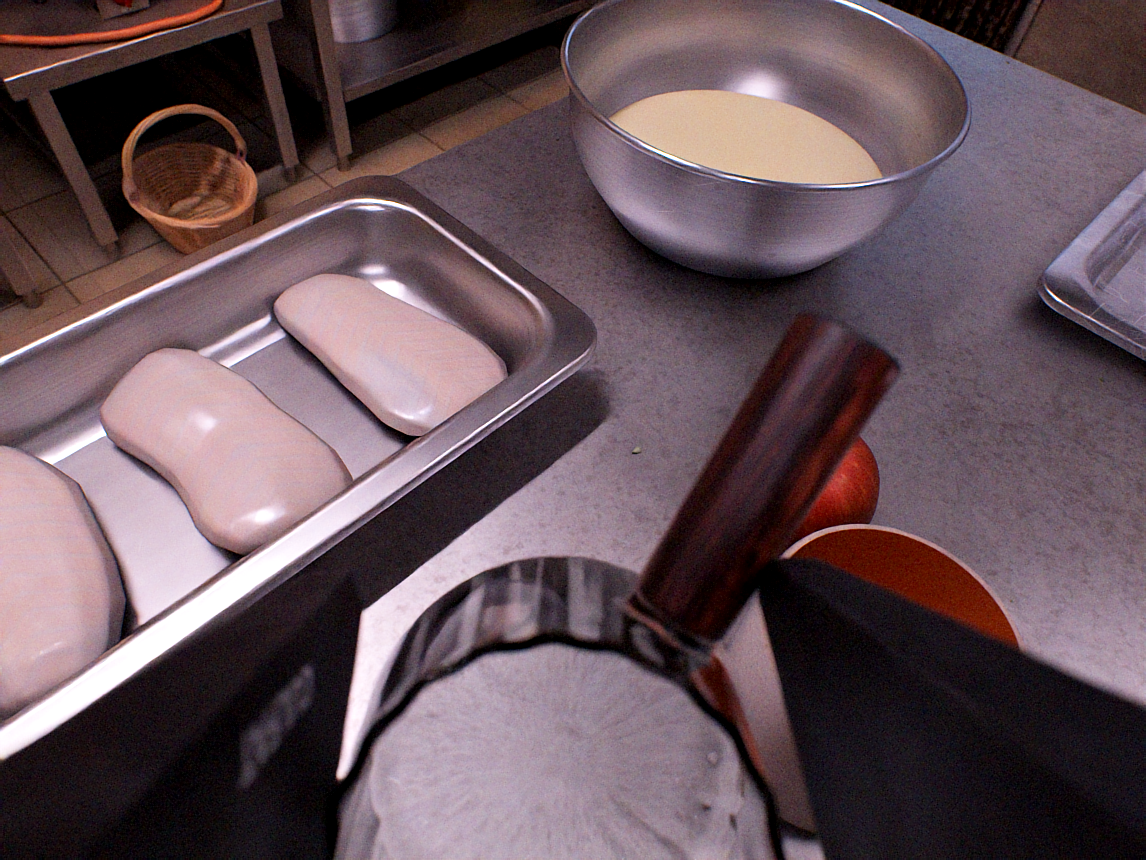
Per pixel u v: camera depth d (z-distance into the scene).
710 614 0.113
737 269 0.427
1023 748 0.055
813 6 0.491
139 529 0.329
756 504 0.112
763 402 0.115
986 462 0.382
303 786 0.085
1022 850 0.055
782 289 0.451
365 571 0.325
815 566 0.107
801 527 0.296
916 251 0.481
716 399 0.396
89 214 1.564
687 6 0.497
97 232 1.597
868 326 0.436
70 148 1.466
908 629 0.080
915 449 0.384
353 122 2.041
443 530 0.339
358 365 0.372
